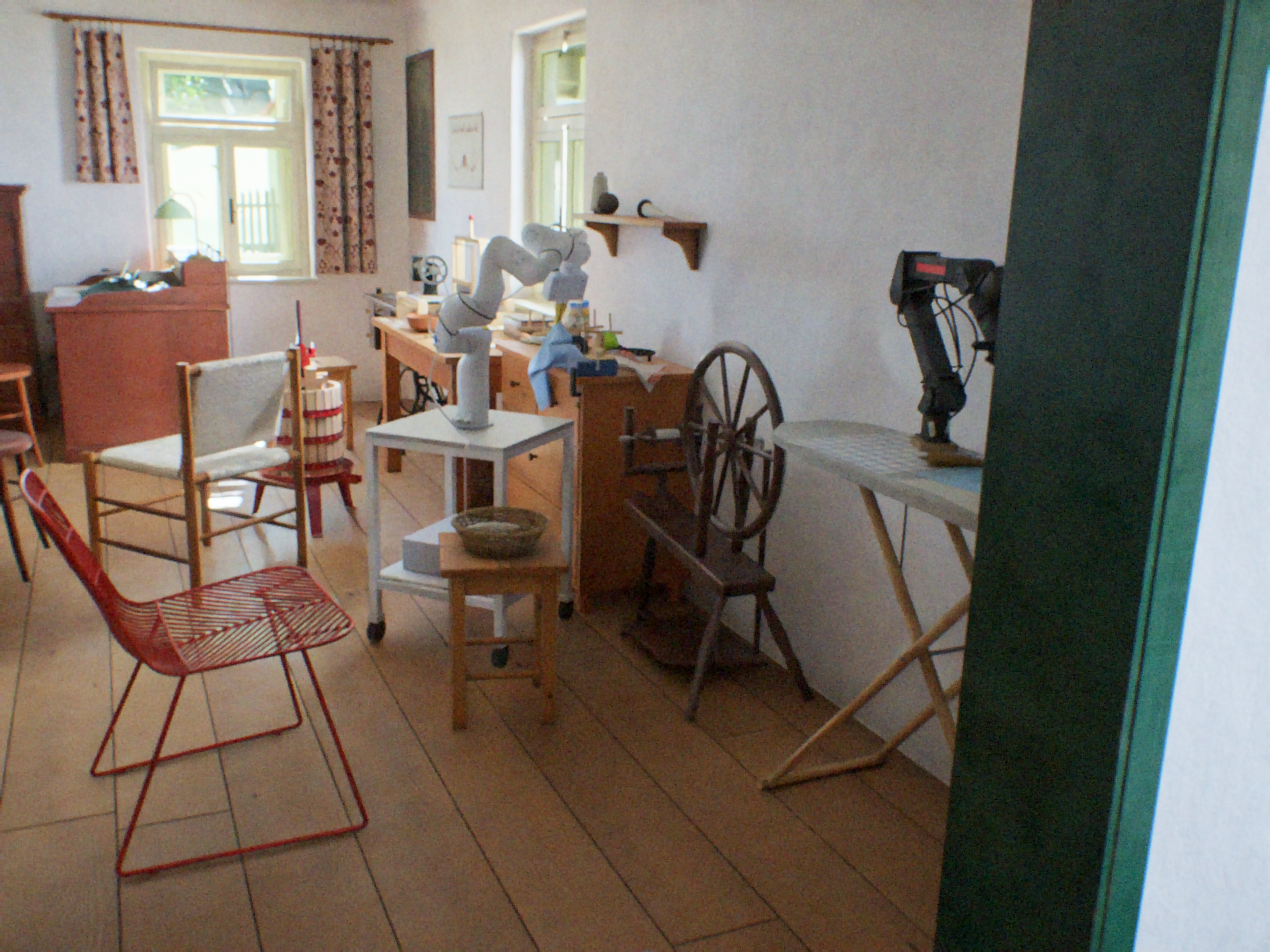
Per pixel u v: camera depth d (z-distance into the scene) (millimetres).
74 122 6386
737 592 3110
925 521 2812
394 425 3489
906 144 2773
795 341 3284
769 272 3385
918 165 2739
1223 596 1147
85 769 2761
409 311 5527
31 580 4012
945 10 2614
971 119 2563
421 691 3236
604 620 3803
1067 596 1160
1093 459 1116
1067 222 1124
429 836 2523
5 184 5897
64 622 3649
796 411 3307
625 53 4175
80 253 6546
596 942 2187
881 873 2436
